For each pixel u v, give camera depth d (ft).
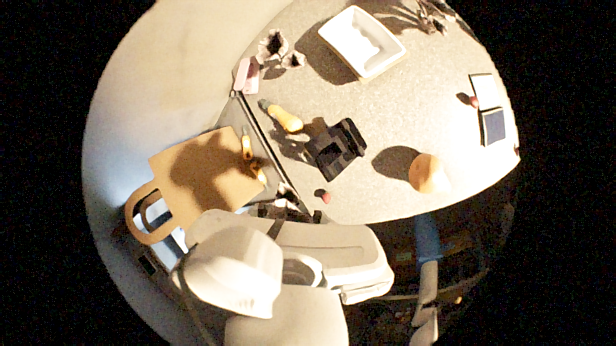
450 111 0.378
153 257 2.317
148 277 1.528
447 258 1.903
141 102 0.466
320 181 1.069
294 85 0.827
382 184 0.806
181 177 1.021
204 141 1.304
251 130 1.473
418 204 0.697
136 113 0.484
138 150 0.824
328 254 0.334
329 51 0.607
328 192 1.045
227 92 1.377
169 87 0.643
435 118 0.460
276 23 0.621
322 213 0.598
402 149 0.650
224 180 1.391
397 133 0.632
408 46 0.356
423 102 0.470
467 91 0.233
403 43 0.363
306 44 0.641
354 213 1.026
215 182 1.303
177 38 0.304
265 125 1.115
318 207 1.208
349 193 0.975
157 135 1.003
